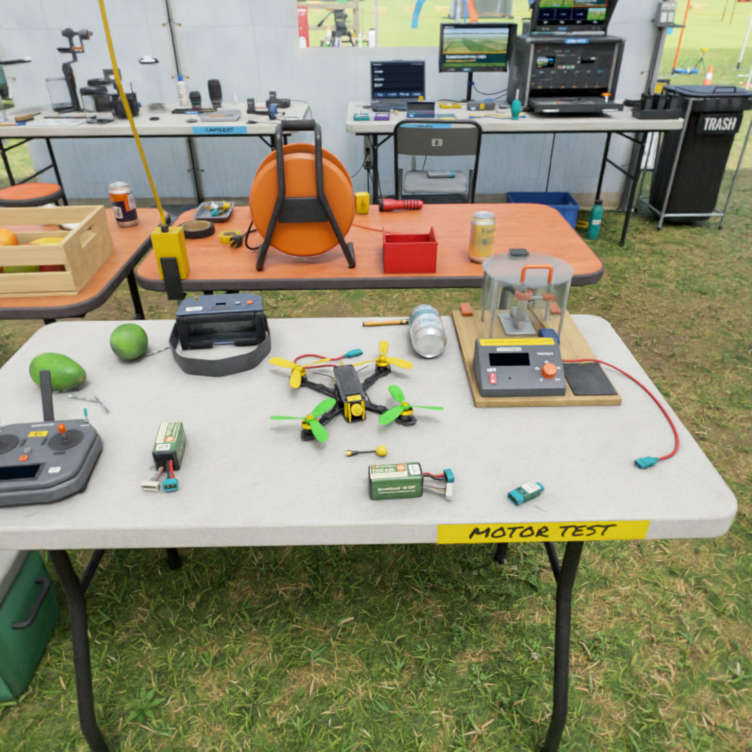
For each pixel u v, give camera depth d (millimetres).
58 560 1046
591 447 947
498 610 1556
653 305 3041
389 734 1299
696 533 837
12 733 1306
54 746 1283
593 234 3820
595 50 3361
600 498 852
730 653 1452
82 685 1129
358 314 2980
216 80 3634
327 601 1583
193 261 1609
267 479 890
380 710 1343
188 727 1314
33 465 851
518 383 1034
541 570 1662
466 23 3420
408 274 1526
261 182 1442
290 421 1009
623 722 1313
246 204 4310
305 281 1511
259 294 3183
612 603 1572
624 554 1707
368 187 4060
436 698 1364
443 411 1030
